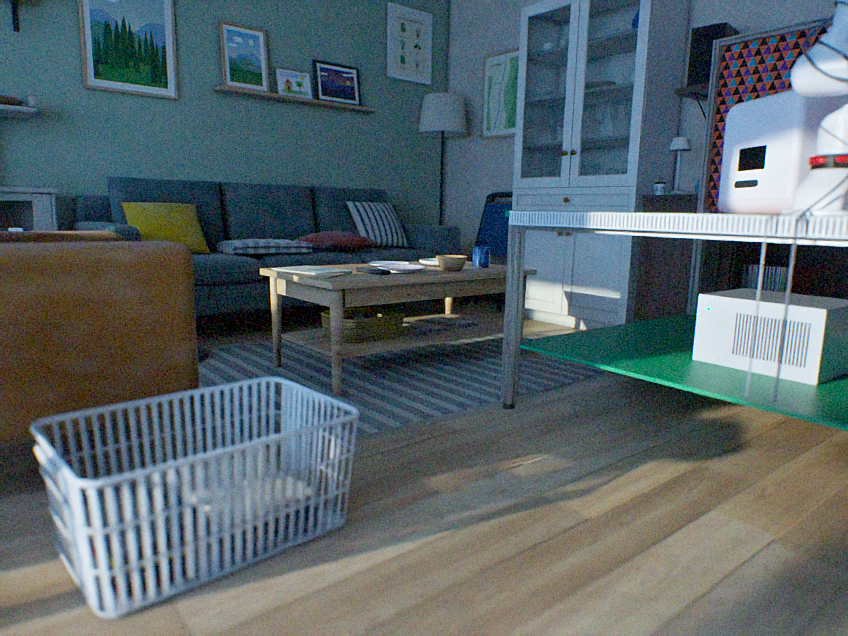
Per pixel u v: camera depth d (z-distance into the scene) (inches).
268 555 47.65
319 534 50.83
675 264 120.61
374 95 176.97
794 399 61.40
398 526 52.91
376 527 52.67
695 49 122.31
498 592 44.01
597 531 52.79
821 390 64.85
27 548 48.32
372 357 112.60
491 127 179.81
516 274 81.77
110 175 136.59
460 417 81.39
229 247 127.10
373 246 156.80
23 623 39.69
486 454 69.06
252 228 143.91
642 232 66.02
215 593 43.21
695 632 40.21
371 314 108.98
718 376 69.66
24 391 52.84
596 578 45.96
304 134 164.86
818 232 51.28
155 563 42.81
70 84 129.25
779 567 47.92
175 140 144.21
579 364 110.66
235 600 42.49
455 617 41.20
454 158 194.04
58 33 126.60
